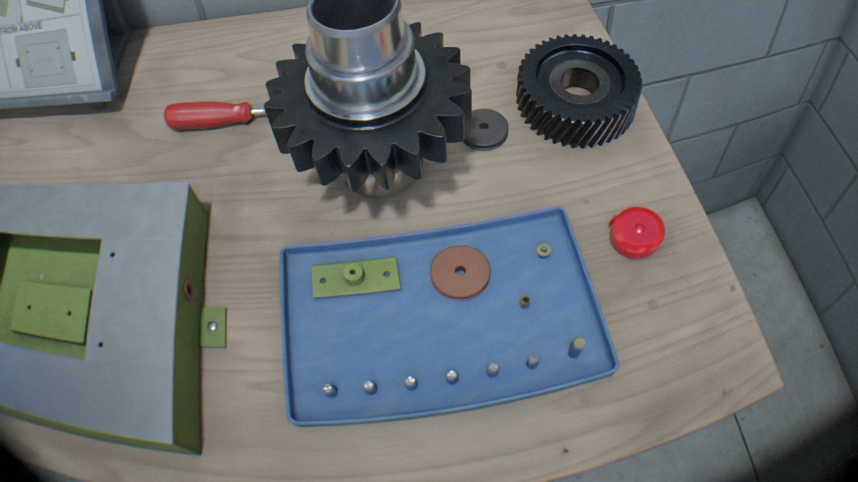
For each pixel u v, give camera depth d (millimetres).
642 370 359
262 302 422
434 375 370
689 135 1124
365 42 412
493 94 624
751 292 1171
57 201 427
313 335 397
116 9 684
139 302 356
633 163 535
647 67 963
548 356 378
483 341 393
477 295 426
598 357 372
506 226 483
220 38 714
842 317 959
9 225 393
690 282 419
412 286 437
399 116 449
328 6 462
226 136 578
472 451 316
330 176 435
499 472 300
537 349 384
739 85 1060
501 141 566
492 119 581
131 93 629
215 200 509
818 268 1091
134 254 393
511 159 550
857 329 891
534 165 542
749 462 786
